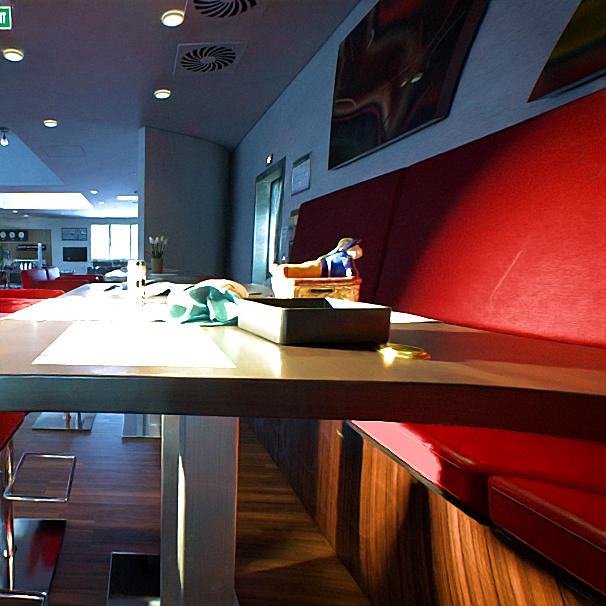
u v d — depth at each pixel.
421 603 1.251
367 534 1.448
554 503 0.837
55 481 2.189
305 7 2.851
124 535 1.766
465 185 1.729
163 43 3.230
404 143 2.282
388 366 0.366
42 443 2.633
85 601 1.433
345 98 2.811
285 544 1.716
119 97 4.286
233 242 6.243
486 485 0.932
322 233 2.921
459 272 1.664
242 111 4.702
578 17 1.631
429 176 1.930
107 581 1.518
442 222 1.795
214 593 0.658
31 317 0.667
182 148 5.547
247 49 3.332
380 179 2.308
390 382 0.322
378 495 1.374
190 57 3.434
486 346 0.455
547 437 1.103
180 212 5.641
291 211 3.865
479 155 1.712
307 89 3.575
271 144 4.520
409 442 1.100
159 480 2.196
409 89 2.199
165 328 0.561
